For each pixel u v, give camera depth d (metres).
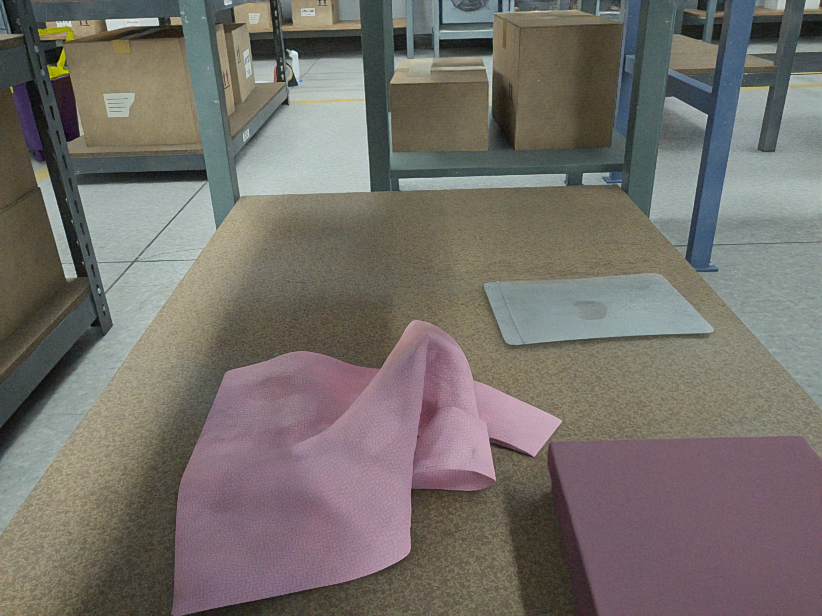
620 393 0.687
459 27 4.542
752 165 2.043
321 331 0.822
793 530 0.453
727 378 0.705
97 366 1.131
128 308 1.320
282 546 0.512
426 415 0.629
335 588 0.485
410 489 0.524
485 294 0.897
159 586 0.491
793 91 3.050
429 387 0.624
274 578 0.486
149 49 1.973
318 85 3.605
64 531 0.542
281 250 1.057
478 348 0.775
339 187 1.977
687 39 2.730
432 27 4.793
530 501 0.556
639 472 0.509
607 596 0.412
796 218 1.638
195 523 0.537
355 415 0.551
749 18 1.181
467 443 0.560
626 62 1.782
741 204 1.738
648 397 0.679
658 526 0.460
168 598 0.482
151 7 1.850
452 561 0.503
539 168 1.325
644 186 1.261
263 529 0.527
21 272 1.060
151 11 1.855
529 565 0.498
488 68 3.950
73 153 2.030
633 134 1.220
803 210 1.685
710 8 4.135
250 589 0.477
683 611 0.401
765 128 2.148
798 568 0.426
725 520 0.463
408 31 4.198
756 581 0.418
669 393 0.684
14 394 0.954
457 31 4.307
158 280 1.433
